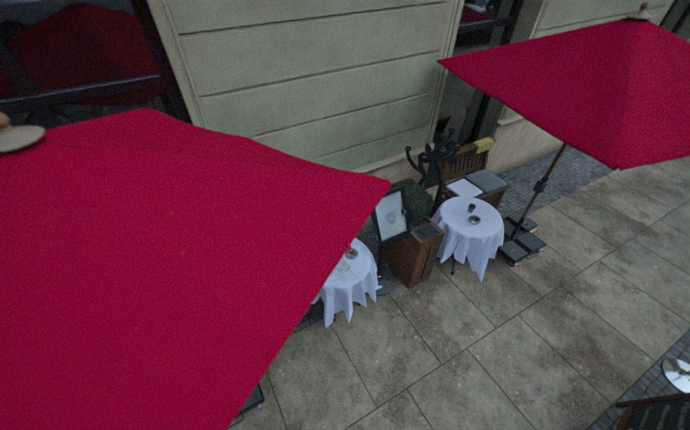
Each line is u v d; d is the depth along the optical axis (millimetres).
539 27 3359
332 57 2417
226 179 1165
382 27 2467
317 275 1132
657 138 1742
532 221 3988
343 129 2905
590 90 1965
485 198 3922
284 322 983
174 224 1005
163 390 789
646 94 1851
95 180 971
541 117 2024
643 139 1711
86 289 827
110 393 746
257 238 1106
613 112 1794
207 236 1032
